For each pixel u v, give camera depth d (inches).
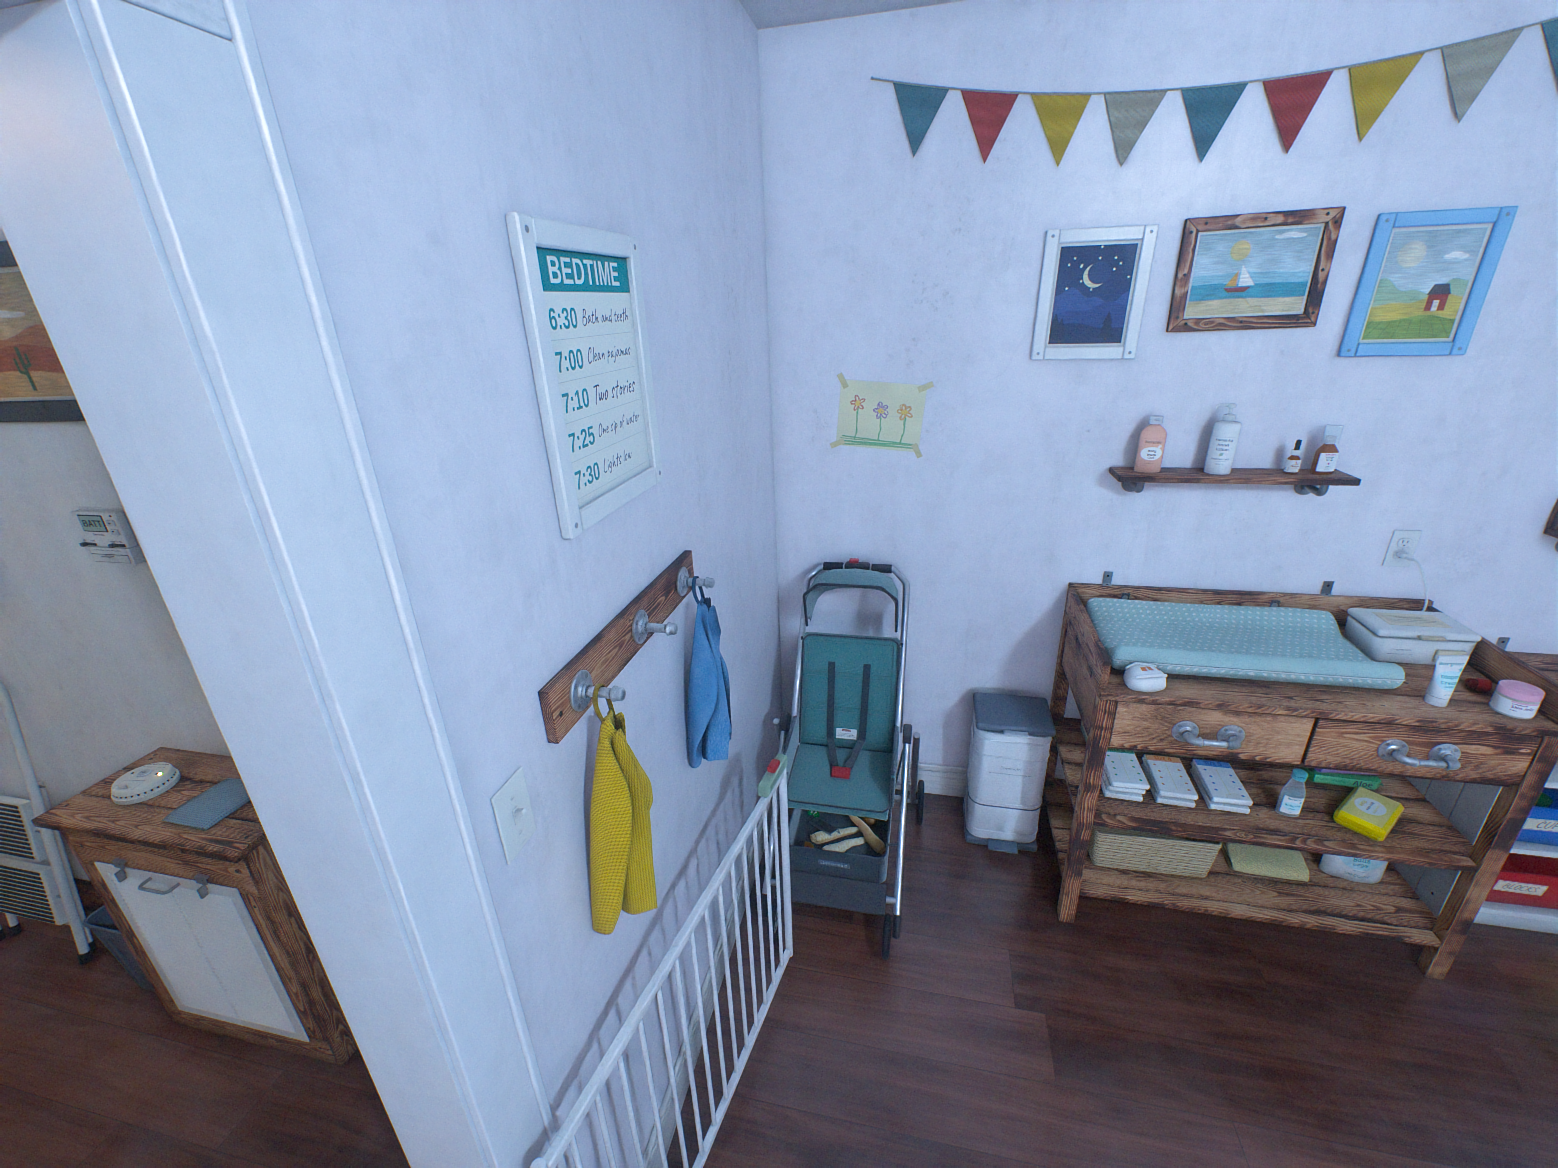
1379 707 66.02
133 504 21.88
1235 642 76.13
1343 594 81.63
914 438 85.87
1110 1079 66.34
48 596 67.47
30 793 77.03
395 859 26.86
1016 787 90.55
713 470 65.95
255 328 20.17
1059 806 94.79
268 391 20.68
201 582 22.59
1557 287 66.17
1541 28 59.62
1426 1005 72.01
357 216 24.17
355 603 24.29
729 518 72.24
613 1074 50.27
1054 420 81.33
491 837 33.94
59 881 80.06
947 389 82.70
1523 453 72.05
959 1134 62.42
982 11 67.85
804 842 88.54
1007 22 67.74
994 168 72.78
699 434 61.36
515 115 32.70
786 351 85.29
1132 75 67.16
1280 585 82.86
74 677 71.81
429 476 28.36
